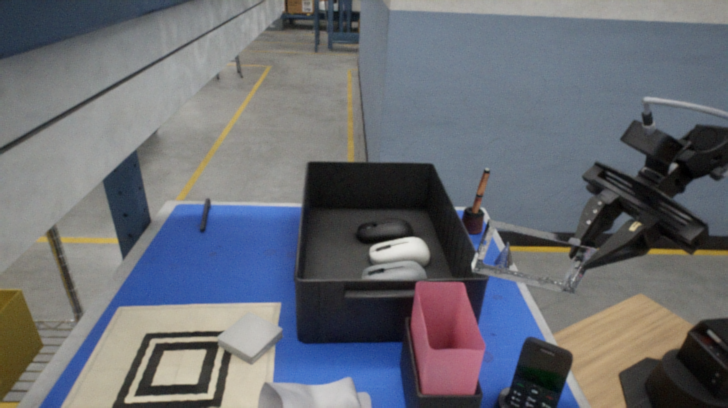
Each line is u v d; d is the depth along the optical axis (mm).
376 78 2726
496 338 730
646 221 522
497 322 762
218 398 610
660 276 2434
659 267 2507
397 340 704
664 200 519
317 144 3891
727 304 2253
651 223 518
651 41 2103
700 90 2221
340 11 8872
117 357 663
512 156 2361
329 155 3691
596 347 935
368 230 930
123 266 855
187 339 699
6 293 1034
